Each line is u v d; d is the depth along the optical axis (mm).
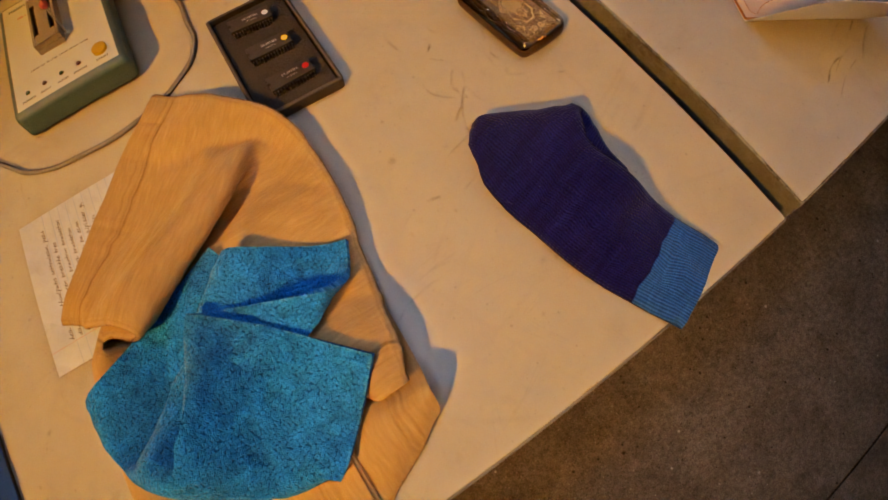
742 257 347
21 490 285
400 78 397
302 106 383
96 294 311
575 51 408
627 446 998
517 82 396
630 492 966
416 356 322
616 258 333
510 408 311
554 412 310
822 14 393
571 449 997
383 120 383
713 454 989
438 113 385
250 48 390
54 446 297
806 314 1093
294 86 384
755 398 1028
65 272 339
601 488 970
